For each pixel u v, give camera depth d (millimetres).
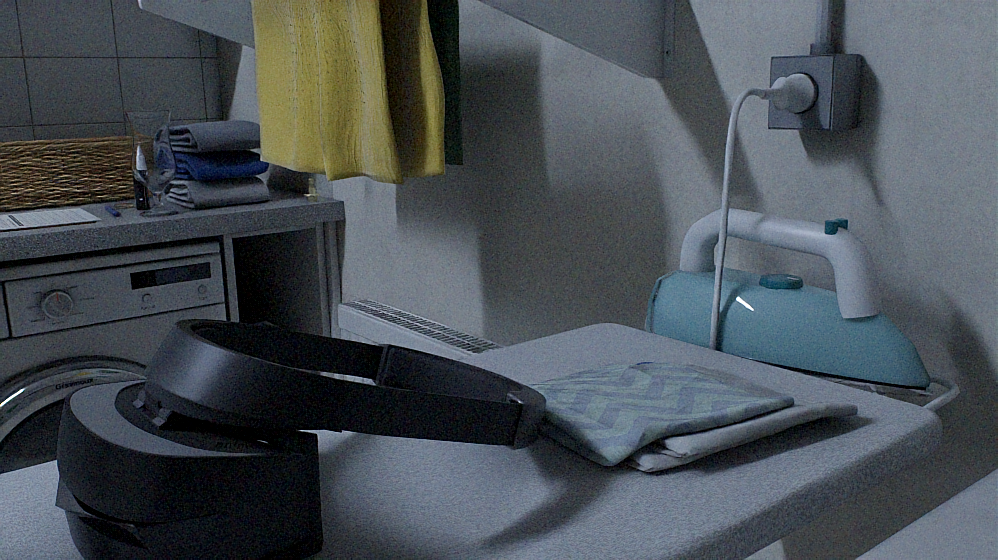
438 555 480
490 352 846
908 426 643
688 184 1079
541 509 529
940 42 817
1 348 1493
